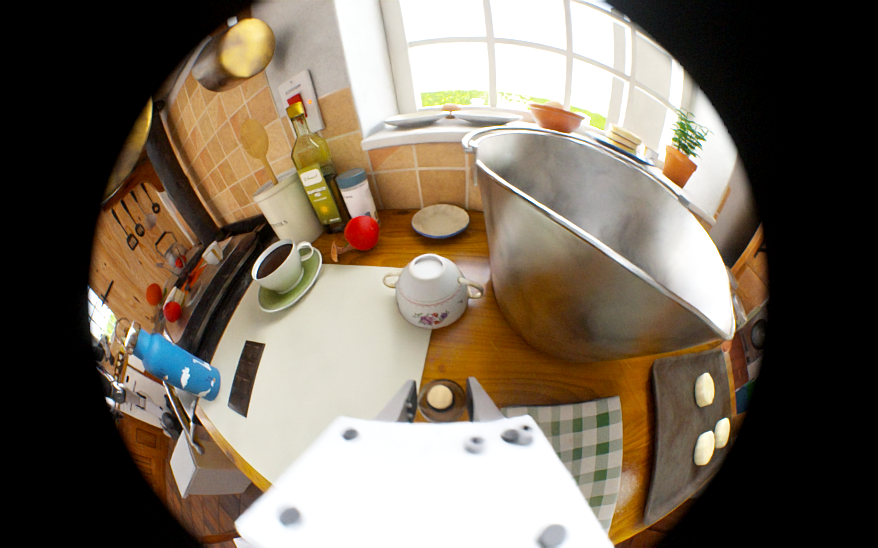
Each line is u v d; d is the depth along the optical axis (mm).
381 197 428
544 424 151
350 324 270
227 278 348
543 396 189
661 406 126
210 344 270
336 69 186
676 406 112
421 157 336
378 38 205
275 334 271
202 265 384
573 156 219
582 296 99
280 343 260
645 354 95
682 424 89
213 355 254
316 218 393
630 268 59
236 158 326
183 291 332
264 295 310
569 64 195
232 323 294
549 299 131
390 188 405
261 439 169
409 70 314
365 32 163
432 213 396
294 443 172
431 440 52
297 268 302
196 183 376
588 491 97
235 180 392
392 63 296
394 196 422
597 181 222
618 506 70
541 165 243
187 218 362
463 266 313
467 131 264
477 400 106
